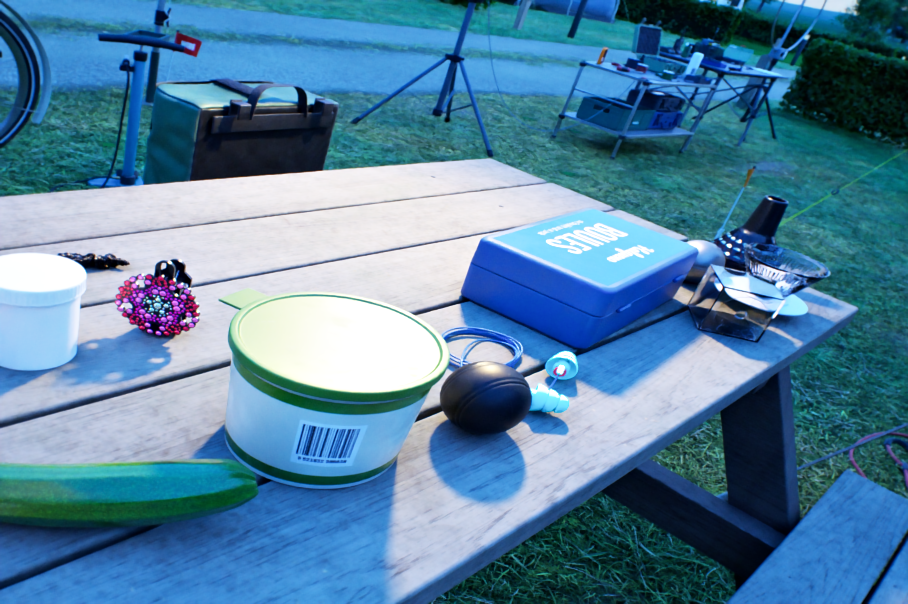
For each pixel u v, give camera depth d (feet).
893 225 16.001
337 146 12.479
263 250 2.977
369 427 1.711
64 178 8.791
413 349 1.836
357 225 3.427
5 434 1.752
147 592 1.448
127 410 1.927
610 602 4.631
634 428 2.363
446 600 4.384
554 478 2.049
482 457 2.068
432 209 3.841
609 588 4.738
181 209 3.176
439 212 3.822
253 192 3.534
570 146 16.202
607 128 15.844
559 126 16.437
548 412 2.345
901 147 27.714
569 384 2.529
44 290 1.855
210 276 2.687
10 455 1.695
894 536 3.635
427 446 2.061
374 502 1.816
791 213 14.977
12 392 1.892
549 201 4.404
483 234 3.722
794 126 27.319
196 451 1.844
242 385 1.716
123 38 8.005
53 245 2.649
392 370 1.729
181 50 8.265
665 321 3.176
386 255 3.185
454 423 2.104
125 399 1.966
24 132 9.957
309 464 1.752
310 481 1.789
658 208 13.201
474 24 37.121
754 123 26.026
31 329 1.909
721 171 17.196
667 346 2.958
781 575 3.211
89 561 1.484
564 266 2.731
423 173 4.385
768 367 2.988
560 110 20.002
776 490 3.650
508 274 2.804
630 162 15.967
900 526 3.723
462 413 2.048
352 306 1.971
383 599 1.555
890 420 7.659
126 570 1.484
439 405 2.264
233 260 2.841
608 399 2.493
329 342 1.783
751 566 3.668
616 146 15.695
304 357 1.701
